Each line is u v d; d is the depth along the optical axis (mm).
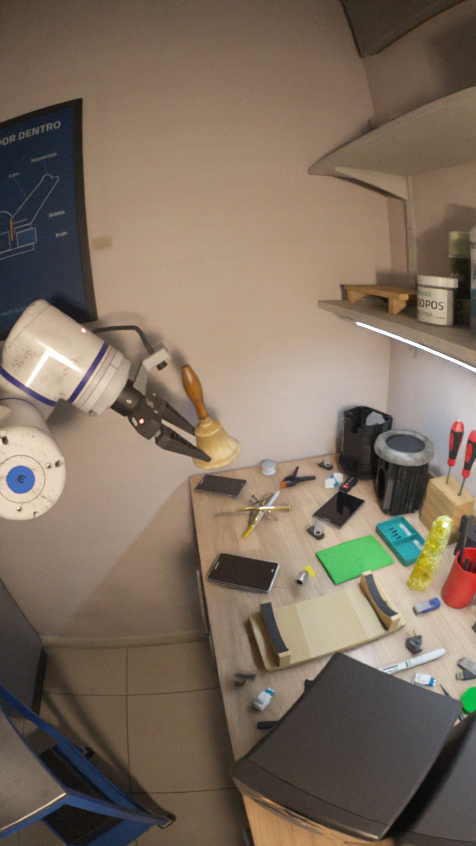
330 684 262
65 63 519
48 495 329
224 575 675
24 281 764
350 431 925
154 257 810
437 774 158
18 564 1106
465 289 541
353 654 485
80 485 1018
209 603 623
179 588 1244
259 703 413
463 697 344
